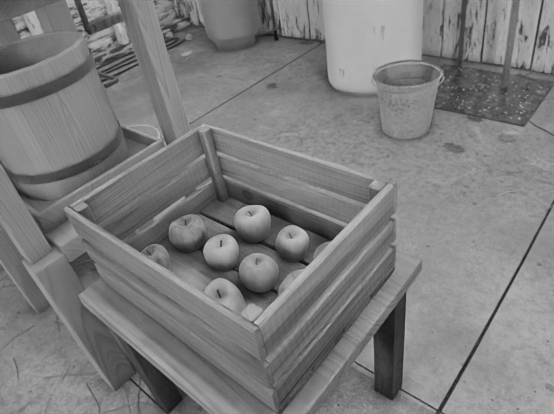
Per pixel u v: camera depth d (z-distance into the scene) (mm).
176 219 989
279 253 865
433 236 1488
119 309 859
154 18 989
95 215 834
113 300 880
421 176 1749
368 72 2261
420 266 844
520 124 1921
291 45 3113
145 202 911
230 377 702
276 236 936
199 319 651
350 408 1084
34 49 1114
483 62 2462
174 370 737
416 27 2196
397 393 1093
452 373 1111
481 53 2440
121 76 3135
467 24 2395
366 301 772
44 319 1455
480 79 2298
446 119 2050
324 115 2255
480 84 2253
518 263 1346
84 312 1054
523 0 2151
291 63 2857
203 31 3680
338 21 2186
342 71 2334
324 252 612
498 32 2312
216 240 869
